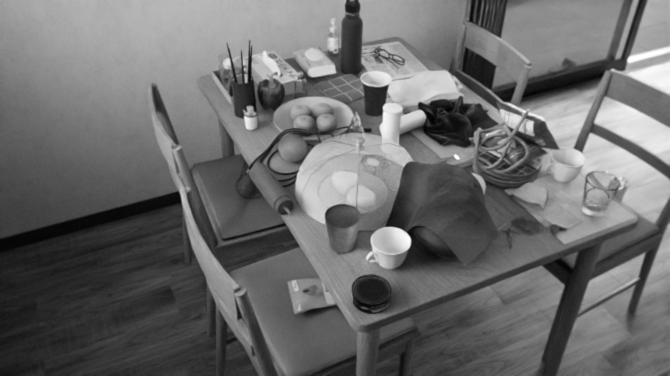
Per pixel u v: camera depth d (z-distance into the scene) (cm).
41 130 224.6
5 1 196.3
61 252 244.1
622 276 235.5
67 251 244.6
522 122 160.7
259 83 191.6
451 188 142.0
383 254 134.6
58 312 220.0
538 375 200.3
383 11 260.3
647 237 189.7
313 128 181.7
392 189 149.2
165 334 212.6
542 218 154.1
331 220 144.9
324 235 148.9
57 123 225.8
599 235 149.5
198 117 249.9
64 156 234.1
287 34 246.6
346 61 211.0
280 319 161.7
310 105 194.3
